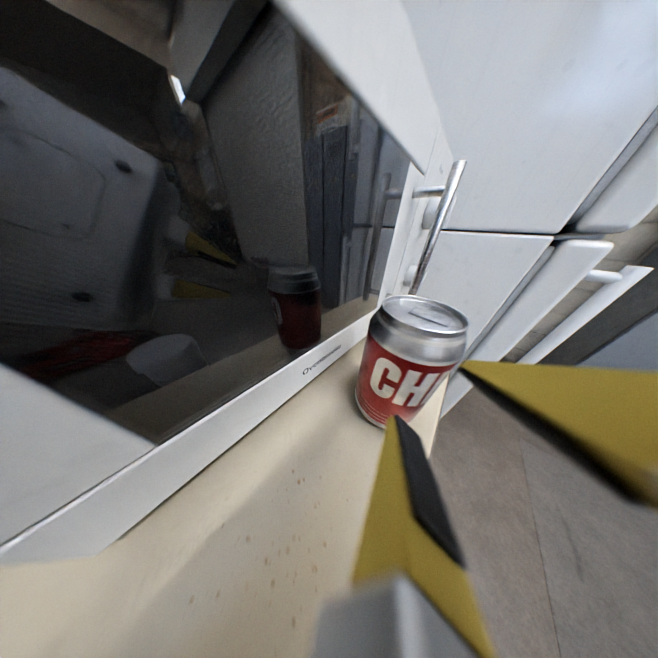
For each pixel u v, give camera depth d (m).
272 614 0.073
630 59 0.160
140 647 0.065
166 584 0.077
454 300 0.351
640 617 0.507
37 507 0.053
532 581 0.549
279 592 0.077
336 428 0.143
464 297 0.336
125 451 0.066
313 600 0.076
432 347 0.079
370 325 0.107
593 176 0.196
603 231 0.209
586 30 0.168
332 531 0.094
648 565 0.592
